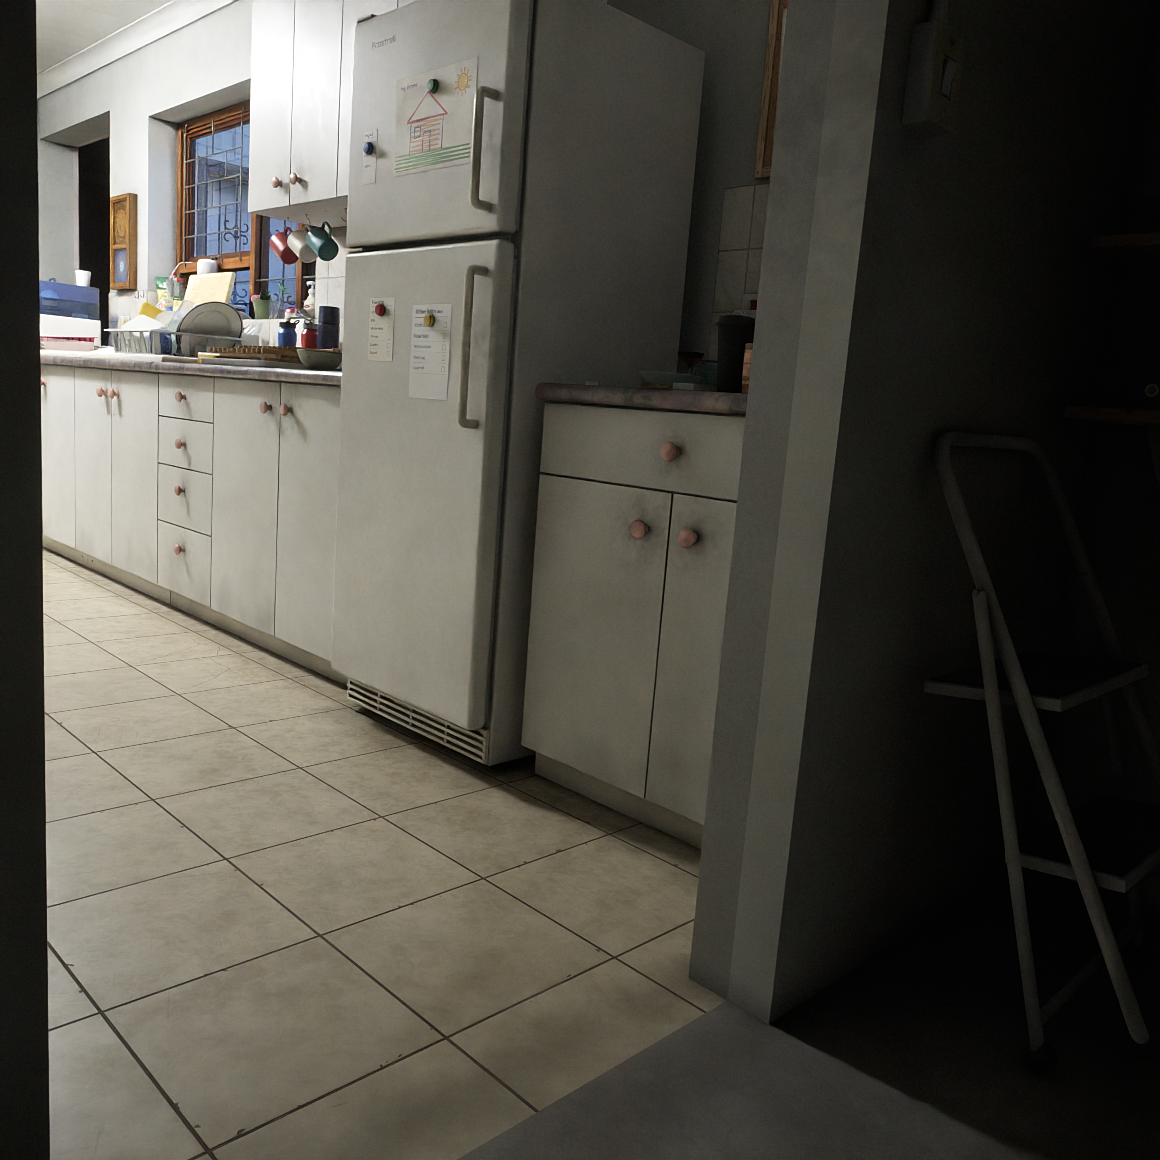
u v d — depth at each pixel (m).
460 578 2.237
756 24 2.403
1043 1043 1.378
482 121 2.034
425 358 2.278
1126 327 1.871
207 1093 1.213
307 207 3.396
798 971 1.476
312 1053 1.301
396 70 2.290
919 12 1.269
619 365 2.388
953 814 1.782
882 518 1.422
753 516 1.405
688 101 2.400
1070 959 1.690
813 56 1.294
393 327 2.359
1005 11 1.422
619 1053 1.350
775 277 1.356
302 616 2.980
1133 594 1.891
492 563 2.215
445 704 2.306
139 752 2.290
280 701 2.738
